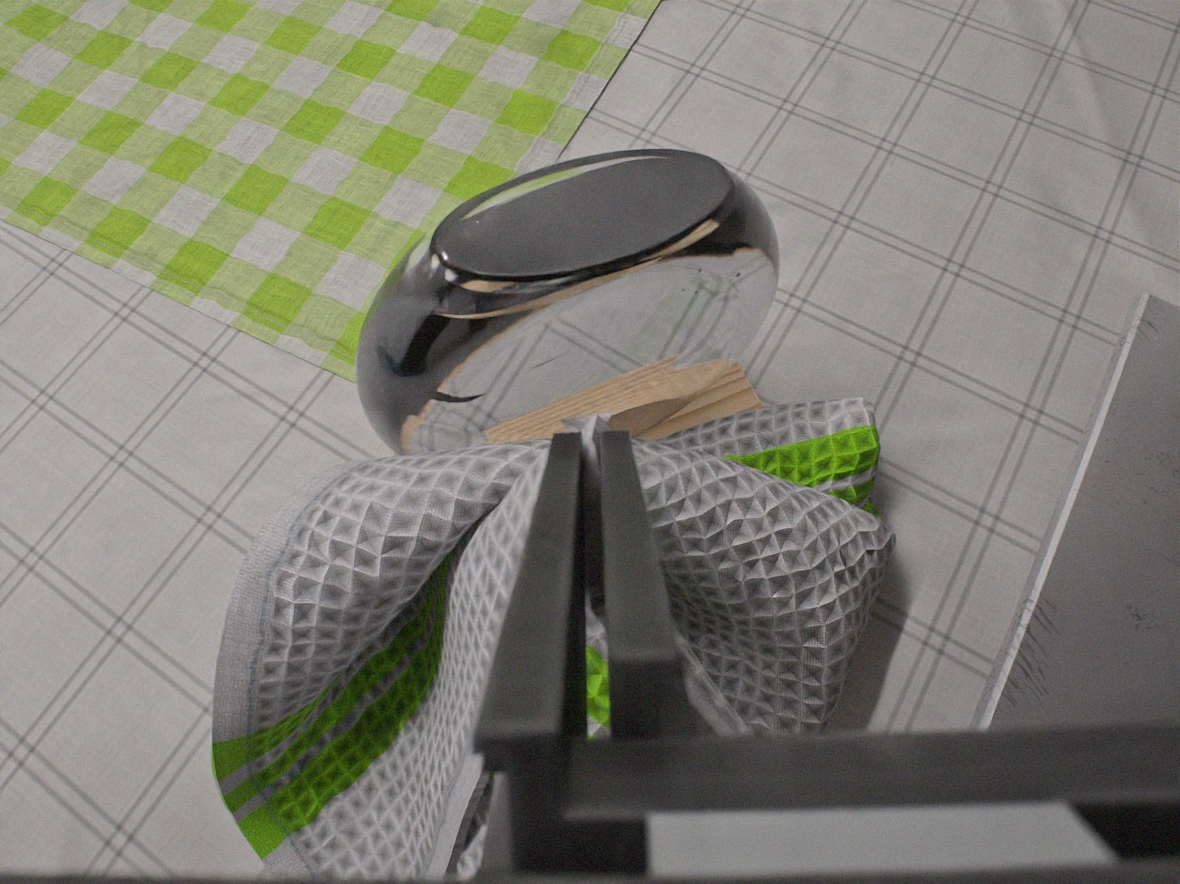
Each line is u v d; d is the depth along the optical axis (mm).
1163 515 226
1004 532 237
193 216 304
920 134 304
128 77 340
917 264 279
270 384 272
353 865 206
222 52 344
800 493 196
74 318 289
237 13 354
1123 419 239
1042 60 318
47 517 255
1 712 230
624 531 69
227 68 339
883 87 316
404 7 349
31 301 293
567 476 89
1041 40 323
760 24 334
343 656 182
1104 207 285
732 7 340
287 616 170
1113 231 281
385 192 304
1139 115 303
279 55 340
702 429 227
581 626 84
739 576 182
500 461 166
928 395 257
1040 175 293
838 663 192
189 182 312
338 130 319
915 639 225
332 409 267
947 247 281
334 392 269
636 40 334
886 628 227
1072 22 327
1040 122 304
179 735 224
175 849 212
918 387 259
